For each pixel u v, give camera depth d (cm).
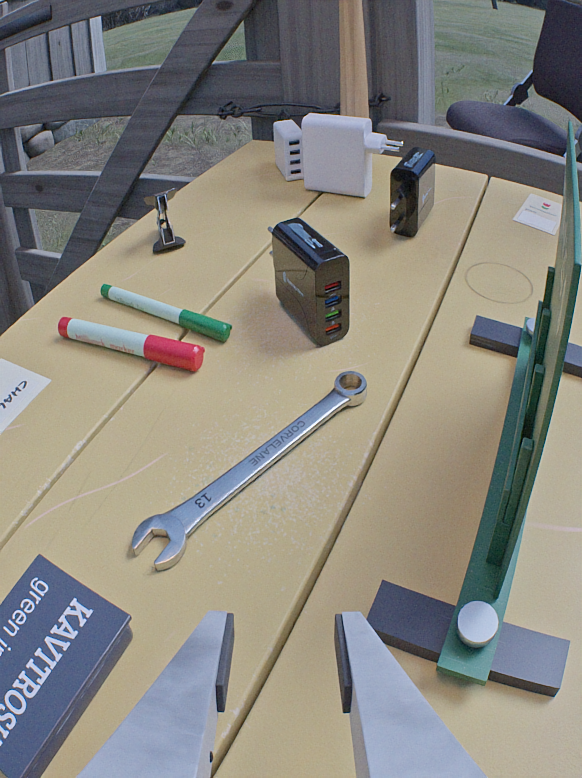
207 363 40.4
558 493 29.4
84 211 121.9
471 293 44.6
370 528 29.2
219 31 84.3
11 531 30.7
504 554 24.0
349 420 35.2
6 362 42.6
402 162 50.1
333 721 22.0
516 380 34.6
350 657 13.5
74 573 28.2
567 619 23.7
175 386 38.8
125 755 9.6
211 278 49.0
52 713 20.8
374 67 74.0
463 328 41.2
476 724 20.9
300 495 31.2
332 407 35.0
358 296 45.2
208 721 11.3
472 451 32.4
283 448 33.0
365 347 40.3
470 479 30.9
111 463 34.0
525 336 37.9
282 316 43.9
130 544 29.5
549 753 18.9
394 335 41.1
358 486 32.6
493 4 3376.9
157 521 29.7
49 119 115.2
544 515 28.4
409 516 29.5
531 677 21.2
